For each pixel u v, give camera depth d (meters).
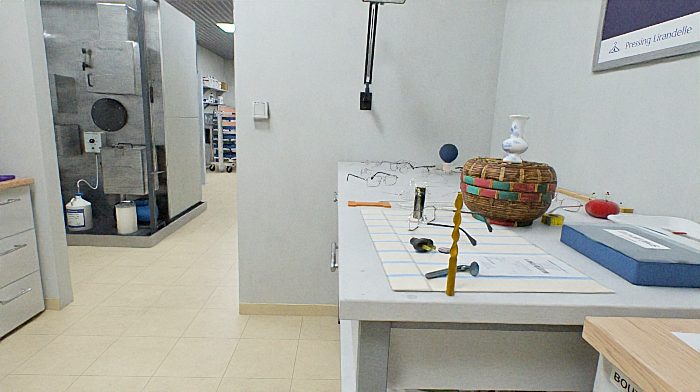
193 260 2.930
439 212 0.916
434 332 0.545
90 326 1.978
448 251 0.627
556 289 0.502
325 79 1.924
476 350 0.553
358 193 1.125
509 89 1.813
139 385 1.564
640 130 1.023
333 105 1.950
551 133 1.447
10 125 1.927
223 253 3.104
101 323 2.010
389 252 0.616
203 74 9.419
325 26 1.874
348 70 1.918
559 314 0.465
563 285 0.516
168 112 3.516
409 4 1.864
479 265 0.572
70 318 2.046
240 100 1.933
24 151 1.954
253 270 2.115
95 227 3.352
